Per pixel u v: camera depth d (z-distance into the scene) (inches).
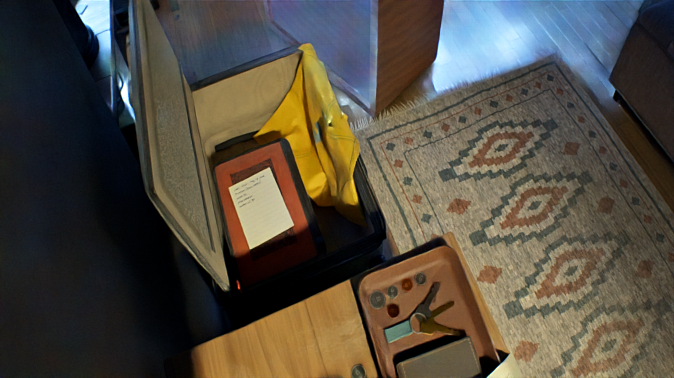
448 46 85.92
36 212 16.76
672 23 62.04
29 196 16.51
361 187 35.95
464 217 67.47
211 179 44.58
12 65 17.55
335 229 41.67
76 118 23.80
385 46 67.23
